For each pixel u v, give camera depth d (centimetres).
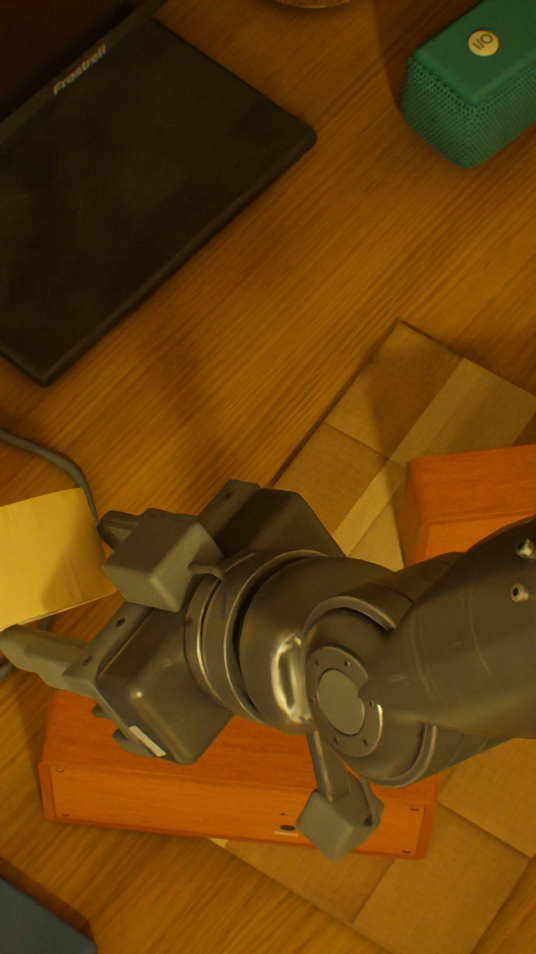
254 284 133.4
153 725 95.8
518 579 79.7
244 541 98.1
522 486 118.8
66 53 124.9
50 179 135.1
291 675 91.0
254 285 133.4
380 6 143.3
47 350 129.6
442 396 129.6
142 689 95.0
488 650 80.8
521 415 129.1
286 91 140.0
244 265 134.0
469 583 82.0
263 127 137.2
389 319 132.5
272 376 130.5
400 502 126.4
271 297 133.0
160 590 96.1
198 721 96.7
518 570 79.8
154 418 129.1
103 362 130.7
